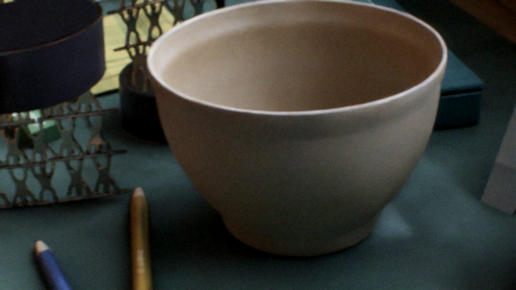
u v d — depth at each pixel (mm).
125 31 777
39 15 466
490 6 819
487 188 495
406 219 485
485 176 523
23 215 507
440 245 460
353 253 458
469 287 424
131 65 621
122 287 439
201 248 469
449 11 806
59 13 467
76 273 452
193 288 436
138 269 438
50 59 427
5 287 441
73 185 514
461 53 708
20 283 444
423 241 464
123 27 786
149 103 572
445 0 837
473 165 537
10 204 514
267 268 450
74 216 504
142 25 779
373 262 449
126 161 564
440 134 577
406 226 478
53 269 440
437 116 576
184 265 455
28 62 422
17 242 481
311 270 446
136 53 583
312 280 438
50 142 594
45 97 436
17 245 478
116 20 801
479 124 588
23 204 512
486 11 805
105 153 506
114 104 647
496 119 594
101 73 466
